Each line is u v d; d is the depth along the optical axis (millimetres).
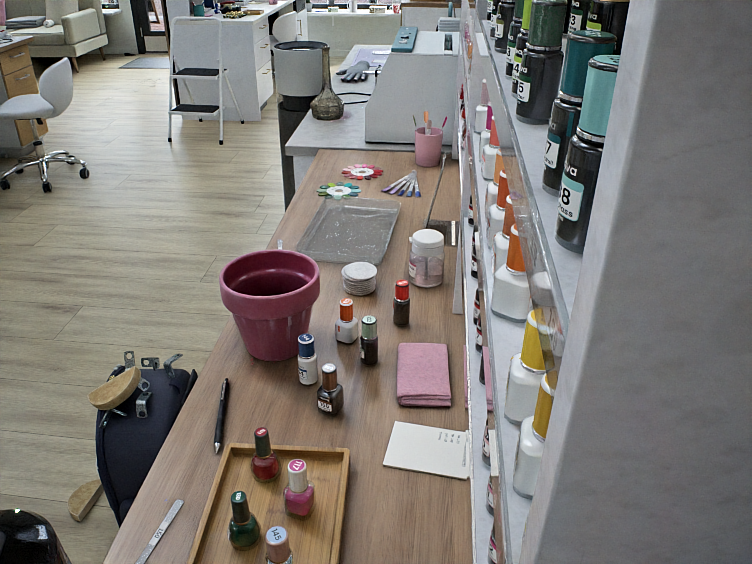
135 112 5177
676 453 176
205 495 707
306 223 1312
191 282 2834
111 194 3697
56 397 2164
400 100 1676
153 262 2991
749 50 119
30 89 4205
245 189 3755
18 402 2139
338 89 2263
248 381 879
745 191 134
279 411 827
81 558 1621
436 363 889
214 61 4721
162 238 3206
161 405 1503
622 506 189
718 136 129
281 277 959
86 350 2397
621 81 138
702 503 185
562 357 185
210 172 3994
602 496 188
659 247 143
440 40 1764
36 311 2627
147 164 4124
